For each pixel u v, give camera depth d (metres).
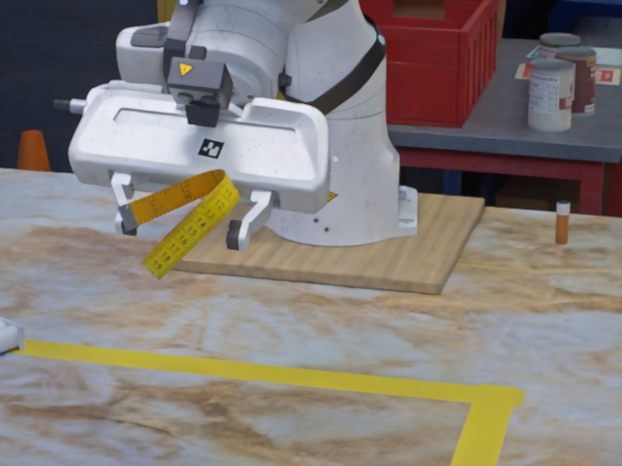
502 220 1.876
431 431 1.343
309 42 1.686
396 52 3.063
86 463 1.285
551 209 3.681
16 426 1.349
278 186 1.193
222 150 1.210
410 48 2.653
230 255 1.717
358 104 1.713
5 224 1.862
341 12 1.662
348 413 1.377
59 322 1.574
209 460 1.292
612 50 3.276
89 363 1.478
